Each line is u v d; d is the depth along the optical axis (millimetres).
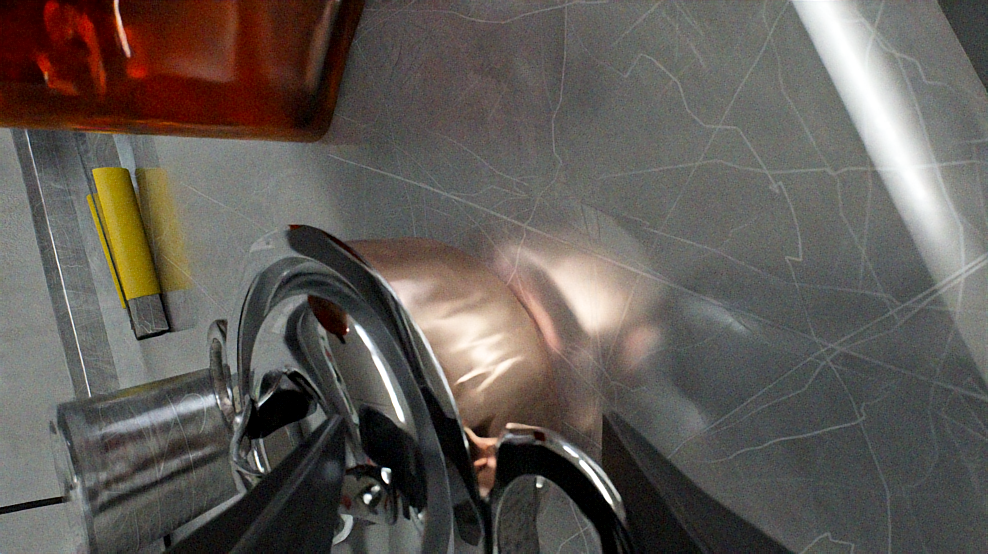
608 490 67
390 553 98
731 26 90
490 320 109
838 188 82
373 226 175
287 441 128
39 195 560
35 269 560
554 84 116
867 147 79
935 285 76
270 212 229
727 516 62
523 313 120
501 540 82
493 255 138
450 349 95
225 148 254
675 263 103
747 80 89
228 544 56
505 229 133
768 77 87
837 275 84
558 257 123
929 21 78
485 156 134
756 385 96
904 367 80
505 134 128
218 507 356
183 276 333
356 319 103
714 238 97
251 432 126
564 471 70
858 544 88
